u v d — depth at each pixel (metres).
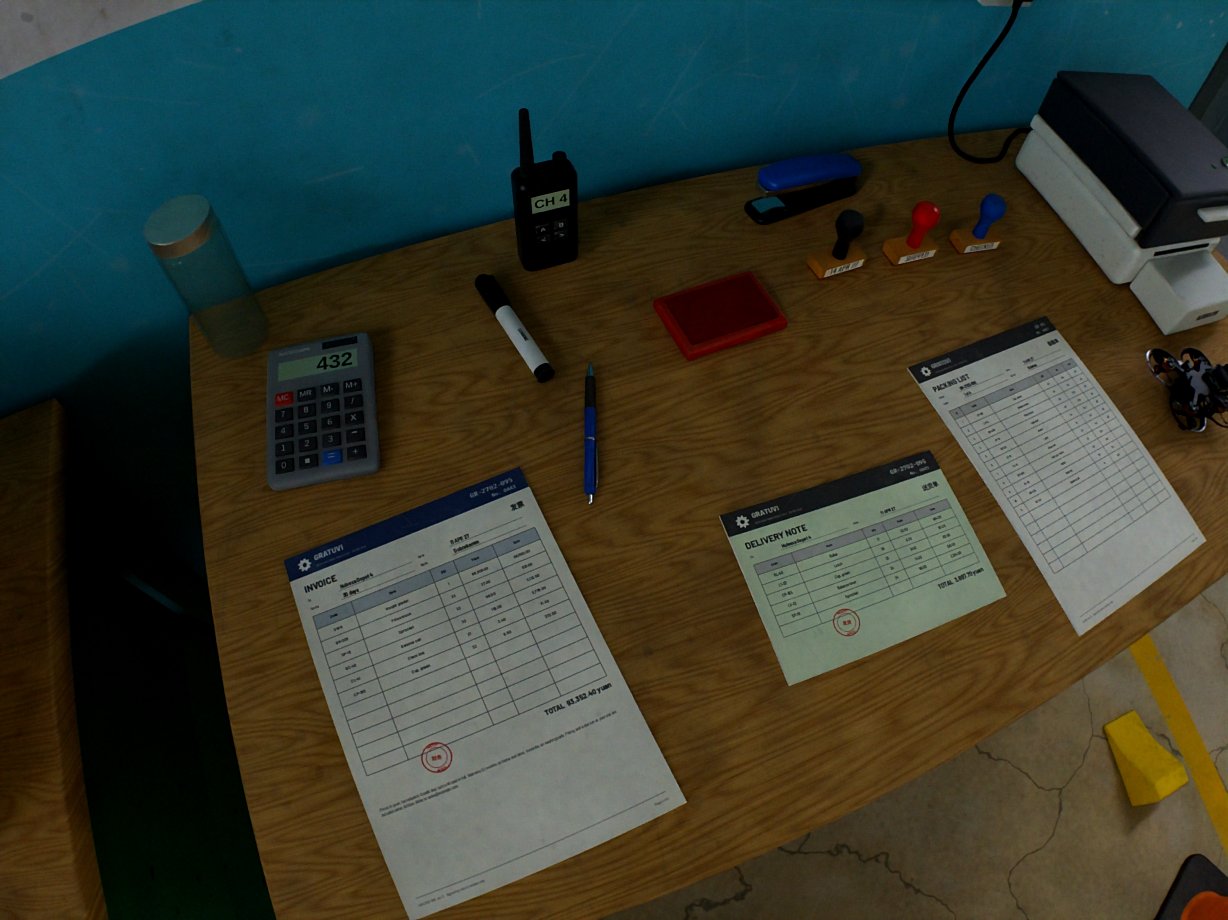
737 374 0.659
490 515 0.583
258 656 0.520
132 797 0.709
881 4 0.683
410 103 0.622
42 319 0.637
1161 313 0.694
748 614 0.546
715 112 0.755
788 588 0.554
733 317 0.674
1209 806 1.190
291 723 0.495
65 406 0.748
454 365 0.661
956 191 0.809
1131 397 0.657
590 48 0.637
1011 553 0.570
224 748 1.138
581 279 0.716
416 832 0.458
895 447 0.622
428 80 0.608
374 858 0.449
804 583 0.556
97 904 0.466
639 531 0.580
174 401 0.822
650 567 0.565
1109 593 0.546
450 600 0.546
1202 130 0.673
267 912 0.998
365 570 0.557
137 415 0.814
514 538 0.573
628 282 0.714
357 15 0.528
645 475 0.606
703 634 0.538
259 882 1.023
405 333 0.680
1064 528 0.579
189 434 0.883
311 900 0.430
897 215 0.779
